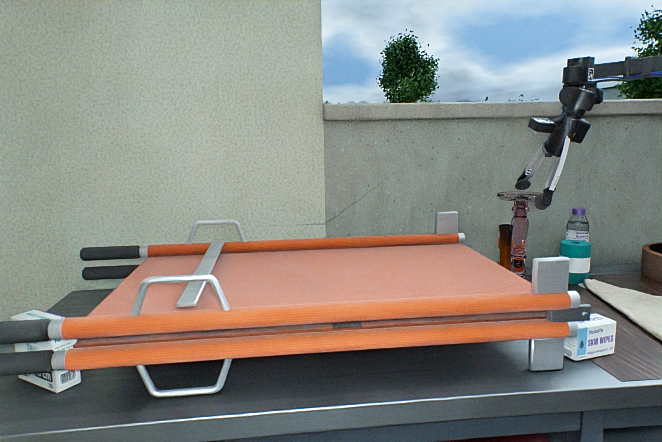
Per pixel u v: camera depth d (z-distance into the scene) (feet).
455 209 4.916
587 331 2.952
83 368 2.514
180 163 4.529
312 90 4.557
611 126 4.959
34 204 4.443
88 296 4.309
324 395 2.614
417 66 133.376
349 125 4.651
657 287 4.316
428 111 4.651
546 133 3.993
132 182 4.508
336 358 3.038
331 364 2.960
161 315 2.528
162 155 4.499
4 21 4.174
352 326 2.733
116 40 4.294
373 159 4.733
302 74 4.522
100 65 4.312
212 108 4.480
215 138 4.528
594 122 4.931
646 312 3.716
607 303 3.933
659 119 5.006
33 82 4.275
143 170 4.501
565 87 3.973
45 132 4.353
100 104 4.365
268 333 2.690
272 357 3.066
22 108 4.300
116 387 2.744
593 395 2.671
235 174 4.604
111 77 4.339
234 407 2.516
